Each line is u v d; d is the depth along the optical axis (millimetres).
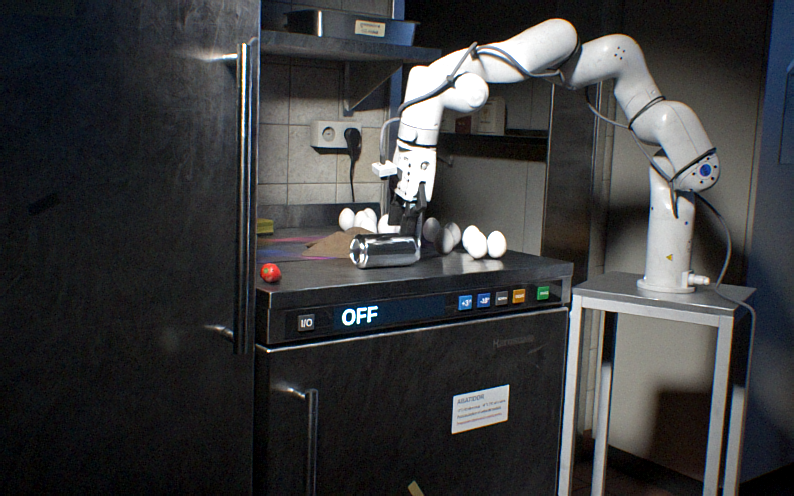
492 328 1727
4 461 1185
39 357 1195
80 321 1223
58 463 1231
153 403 1307
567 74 1832
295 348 1450
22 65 1131
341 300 1488
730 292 1903
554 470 1905
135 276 1263
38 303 1184
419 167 1594
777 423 2865
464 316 1676
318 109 2261
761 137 2570
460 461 1723
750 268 2632
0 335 1160
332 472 1532
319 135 2226
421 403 1638
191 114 1281
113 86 1206
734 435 2003
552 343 1843
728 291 1914
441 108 1585
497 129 3744
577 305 1882
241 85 1262
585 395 3073
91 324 1233
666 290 1867
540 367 1830
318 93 2254
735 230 2648
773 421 2847
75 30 1165
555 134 3072
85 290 1221
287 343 1460
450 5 4215
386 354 1570
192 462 1361
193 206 1303
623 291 1862
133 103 1227
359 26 2054
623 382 3016
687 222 1865
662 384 2888
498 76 1715
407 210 1629
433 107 1571
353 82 2285
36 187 1162
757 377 2746
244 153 1276
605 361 2140
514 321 1763
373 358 1553
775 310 2757
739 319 1800
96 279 1229
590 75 1786
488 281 1697
